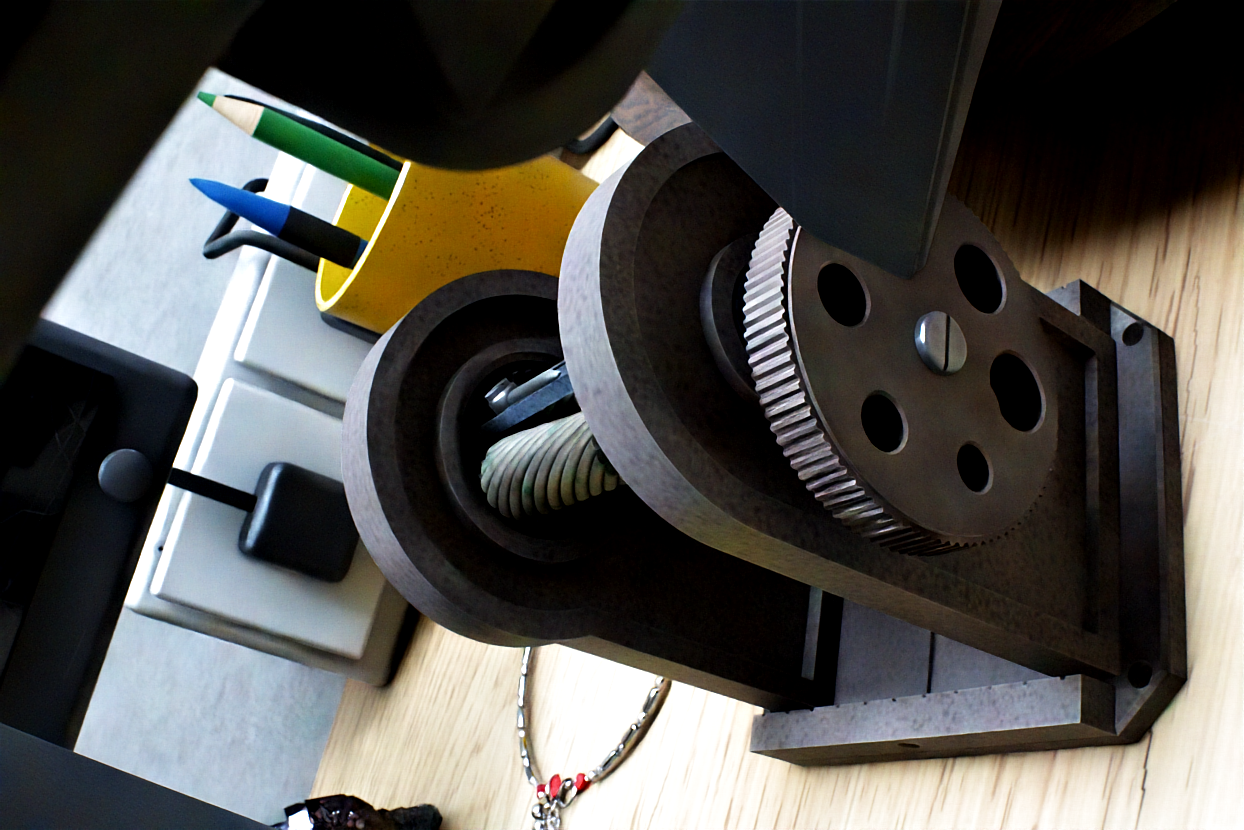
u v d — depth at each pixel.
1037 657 0.173
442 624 0.201
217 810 0.091
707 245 0.155
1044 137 0.245
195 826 0.085
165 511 0.416
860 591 0.157
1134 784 0.173
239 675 0.505
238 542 0.413
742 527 0.143
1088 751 0.183
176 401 0.290
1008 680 0.194
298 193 0.440
